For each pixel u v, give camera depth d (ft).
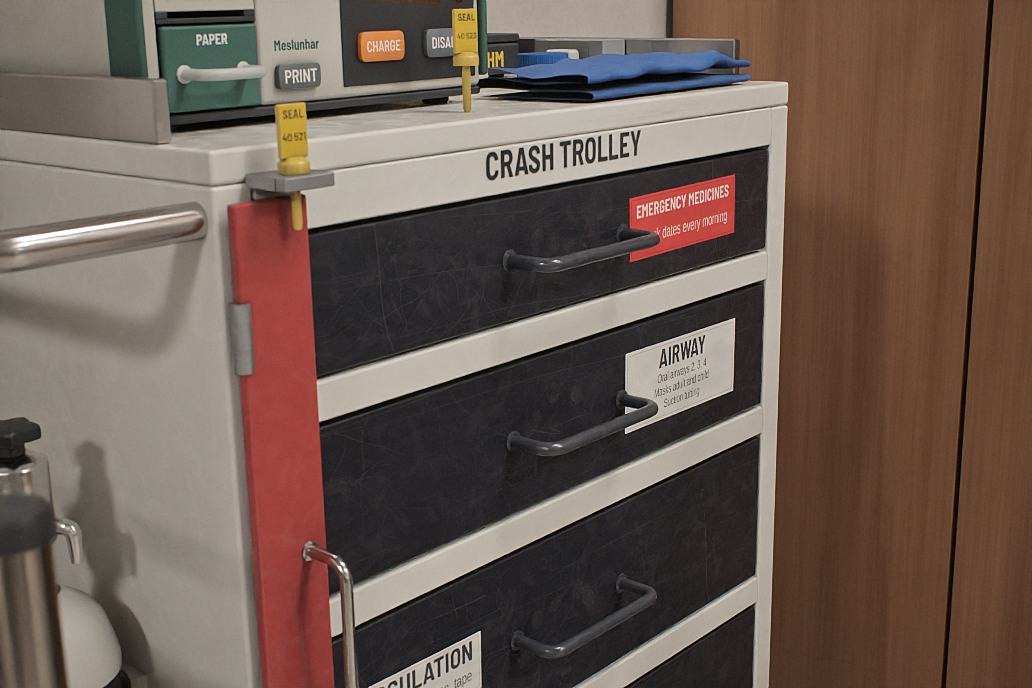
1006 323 5.208
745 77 3.768
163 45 2.617
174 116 2.673
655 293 3.509
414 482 2.928
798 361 5.863
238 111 2.791
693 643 3.959
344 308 2.694
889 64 5.311
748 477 4.035
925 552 5.640
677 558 3.800
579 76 3.403
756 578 4.175
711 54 3.641
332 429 2.720
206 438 2.578
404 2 3.100
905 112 5.307
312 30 2.910
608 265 3.341
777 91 3.814
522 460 3.201
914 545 5.668
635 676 3.722
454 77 3.274
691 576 3.873
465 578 3.114
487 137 2.930
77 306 2.798
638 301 3.456
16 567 1.375
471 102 3.342
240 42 2.755
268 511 2.564
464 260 2.940
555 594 3.385
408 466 2.906
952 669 5.667
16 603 1.383
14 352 3.022
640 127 3.352
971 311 5.343
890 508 5.708
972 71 5.097
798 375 5.878
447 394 2.965
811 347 5.806
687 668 3.936
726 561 4.013
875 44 5.333
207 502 2.621
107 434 2.823
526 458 3.211
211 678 2.744
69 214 2.746
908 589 5.730
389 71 3.098
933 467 5.537
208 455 2.586
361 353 2.748
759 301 3.925
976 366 5.325
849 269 5.609
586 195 3.230
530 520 3.255
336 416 2.724
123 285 2.664
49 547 1.405
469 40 3.027
